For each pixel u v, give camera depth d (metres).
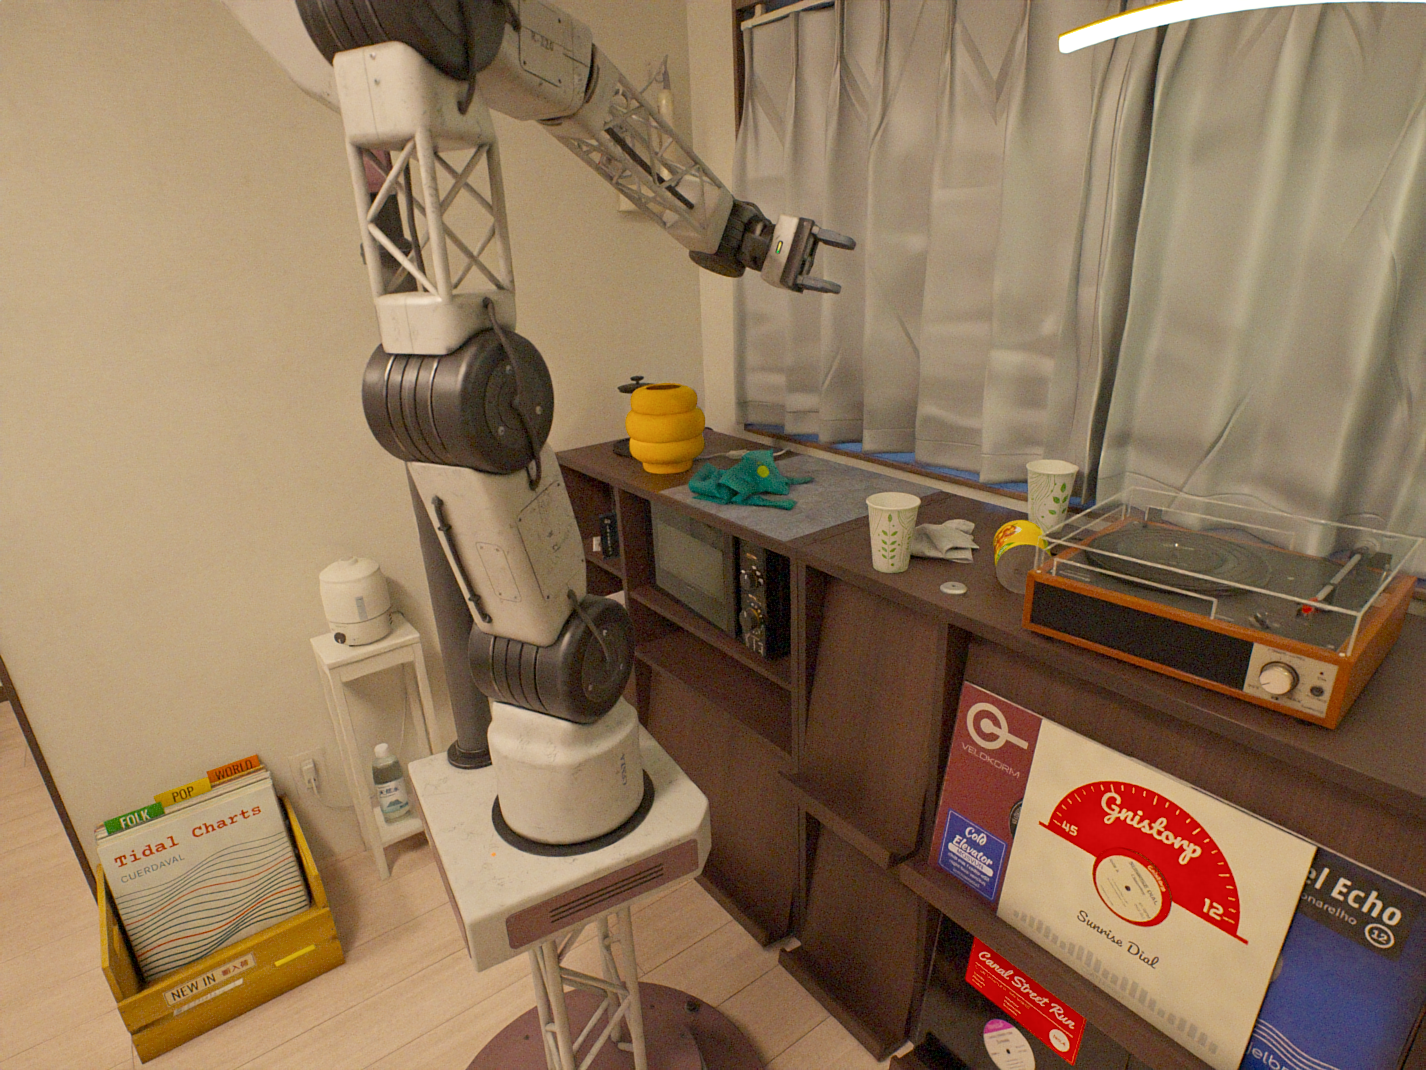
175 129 1.446
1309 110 1.066
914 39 1.495
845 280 1.757
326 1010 1.607
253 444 1.658
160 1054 1.531
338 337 1.695
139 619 1.627
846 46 1.616
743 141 1.868
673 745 1.987
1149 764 0.992
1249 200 1.117
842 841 1.543
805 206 1.797
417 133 0.669
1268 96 1.072
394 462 1.834
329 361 1.698
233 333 1.584
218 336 1.571
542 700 0.935
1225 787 0.925
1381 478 1.136
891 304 1.666
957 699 1.213
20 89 1.318
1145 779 0.985
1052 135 1.339
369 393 0.772
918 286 1.648
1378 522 1.149
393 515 1.866
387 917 1.821
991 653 1.155
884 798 1.346
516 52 0.748
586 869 0.967
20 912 1.890
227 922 1.747
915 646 1.264
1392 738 0.814
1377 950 0.822
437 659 2.031
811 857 1.611
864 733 1.368
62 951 1.777
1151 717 0.984
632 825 1.032
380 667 1.782
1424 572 1.082
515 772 0.975
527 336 1.934
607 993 1.301
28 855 2.070
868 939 1.512
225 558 1.687
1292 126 1.064
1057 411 1.414
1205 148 1.179
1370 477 1.141
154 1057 1.526
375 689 1.958
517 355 0.772
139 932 1.656
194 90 1.447
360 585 1.715
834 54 1.619
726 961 1.668
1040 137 1.343
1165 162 1.197
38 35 1.313
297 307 1.636
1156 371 1.311
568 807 0.980
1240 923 0.914
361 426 1.771
